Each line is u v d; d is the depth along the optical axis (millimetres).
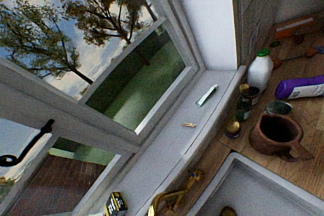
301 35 396
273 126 285
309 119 273
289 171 244
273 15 547
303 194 206
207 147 458
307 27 375
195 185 395
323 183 191
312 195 196
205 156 448
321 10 432
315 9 444
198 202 354
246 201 389
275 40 540
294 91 293
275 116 237
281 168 259
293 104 325
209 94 402
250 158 331
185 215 351
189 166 402
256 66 346
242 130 406
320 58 333
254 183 409
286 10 527
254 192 390
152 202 197
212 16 287
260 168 300
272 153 251
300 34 382
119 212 297
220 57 406
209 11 279
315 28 347
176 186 406
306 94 285
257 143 277
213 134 442
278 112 330
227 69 434
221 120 450
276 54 486
